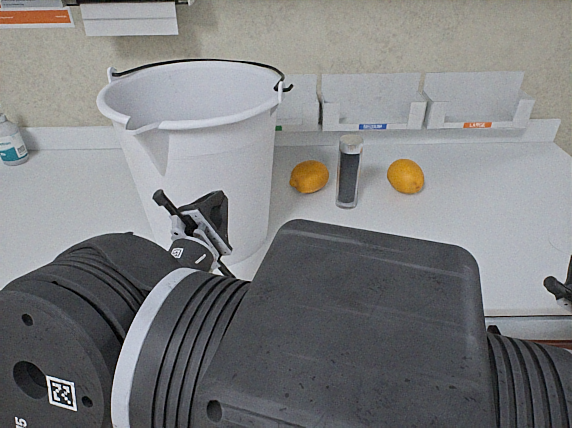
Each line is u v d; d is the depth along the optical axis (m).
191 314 0.202
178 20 0.994
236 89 0.808
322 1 0.973
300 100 1.105
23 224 0.887
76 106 1.113
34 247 0.824
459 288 0.181
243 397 0.142
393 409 0.137
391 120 1.113
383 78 1.073
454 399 0.140
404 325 0.165
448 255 0.199
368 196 0.956
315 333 0.163
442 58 1.049
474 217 0.885
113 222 0.888
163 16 0.900
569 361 0.181
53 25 0.997
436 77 1.073
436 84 1.083
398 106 1.116
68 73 1.063
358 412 0.137
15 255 0.805
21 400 0.218
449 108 1.120
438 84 1.083
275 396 0.142
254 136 0.639
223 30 1.007
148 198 0.693
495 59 1.051
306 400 0.140
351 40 1.023
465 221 0.874
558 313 0.689
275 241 0.214
